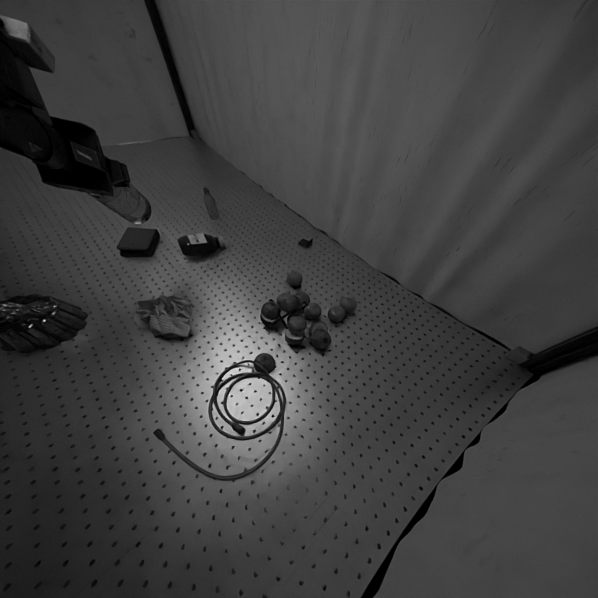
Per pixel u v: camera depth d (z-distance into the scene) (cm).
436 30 46.3
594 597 19.2
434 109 49.5
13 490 43.1
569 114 40.1
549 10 38.7
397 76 52.0
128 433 47.4
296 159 83.2
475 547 28.3
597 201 41.4
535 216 46.4
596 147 39.9
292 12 64.1
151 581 36.7
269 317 59.6
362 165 64.8
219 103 104.6
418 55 48.9
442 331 63.2
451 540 31.6
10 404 50.9
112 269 74.3
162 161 116.7
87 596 36.4
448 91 47.2
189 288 71.1
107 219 88.7
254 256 80.8
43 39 101.1
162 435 46.2
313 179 81.0
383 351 59.2
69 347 58.3
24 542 39.7
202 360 56.8
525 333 56.5
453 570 27.6
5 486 43.5
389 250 70.6
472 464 43.1
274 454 45.2
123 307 65.9
